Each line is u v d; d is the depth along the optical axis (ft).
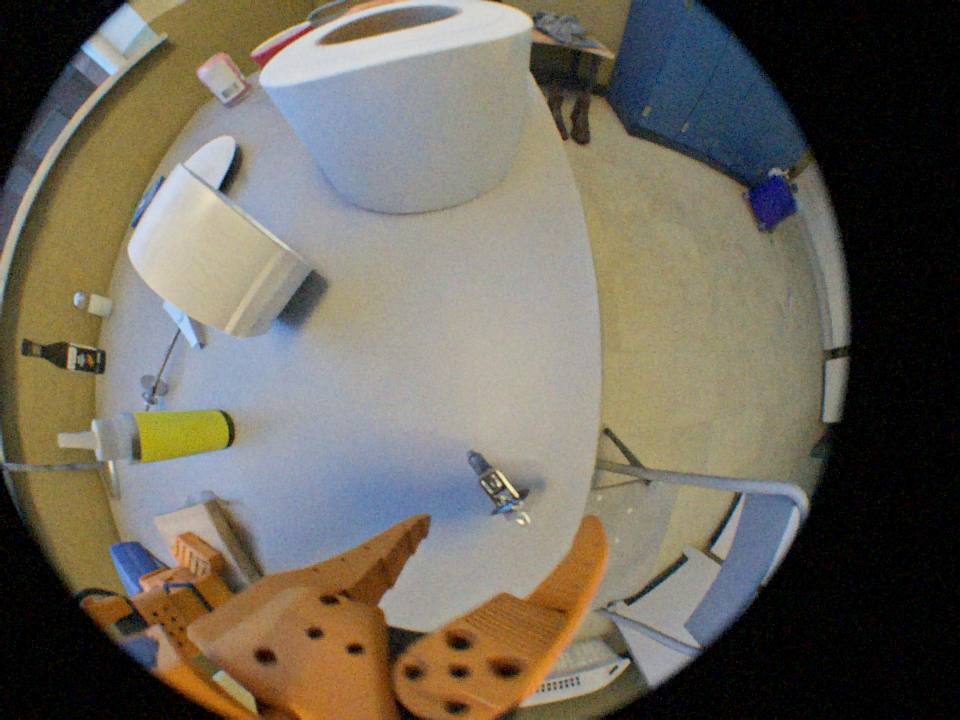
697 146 2.160
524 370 0.434
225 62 0.660
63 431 0.500
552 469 0.389
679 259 2.440
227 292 0.309
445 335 0.472
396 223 0.536
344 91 0.237
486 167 0.429
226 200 0.443
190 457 0.542
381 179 0.425
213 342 0.585
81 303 0.623
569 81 2.834
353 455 0.462
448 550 0.390
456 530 0.397
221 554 0.409
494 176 0.470
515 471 0.402
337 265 0.544
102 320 0.894
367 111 0.272
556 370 0.422
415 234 0.522
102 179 0.699
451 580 0.371
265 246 0.318
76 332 0.713
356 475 0.453
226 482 0.504
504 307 0.461
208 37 0.869
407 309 0.495
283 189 0.636
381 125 0.299
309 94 0.243
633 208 2.711
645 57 1.411
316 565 0.178
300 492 0.465
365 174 0.417
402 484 0.434
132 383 0.675
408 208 0.510
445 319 0.478
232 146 0.693
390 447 0.452
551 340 0.434
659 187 2.657
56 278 0.518
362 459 0.457
